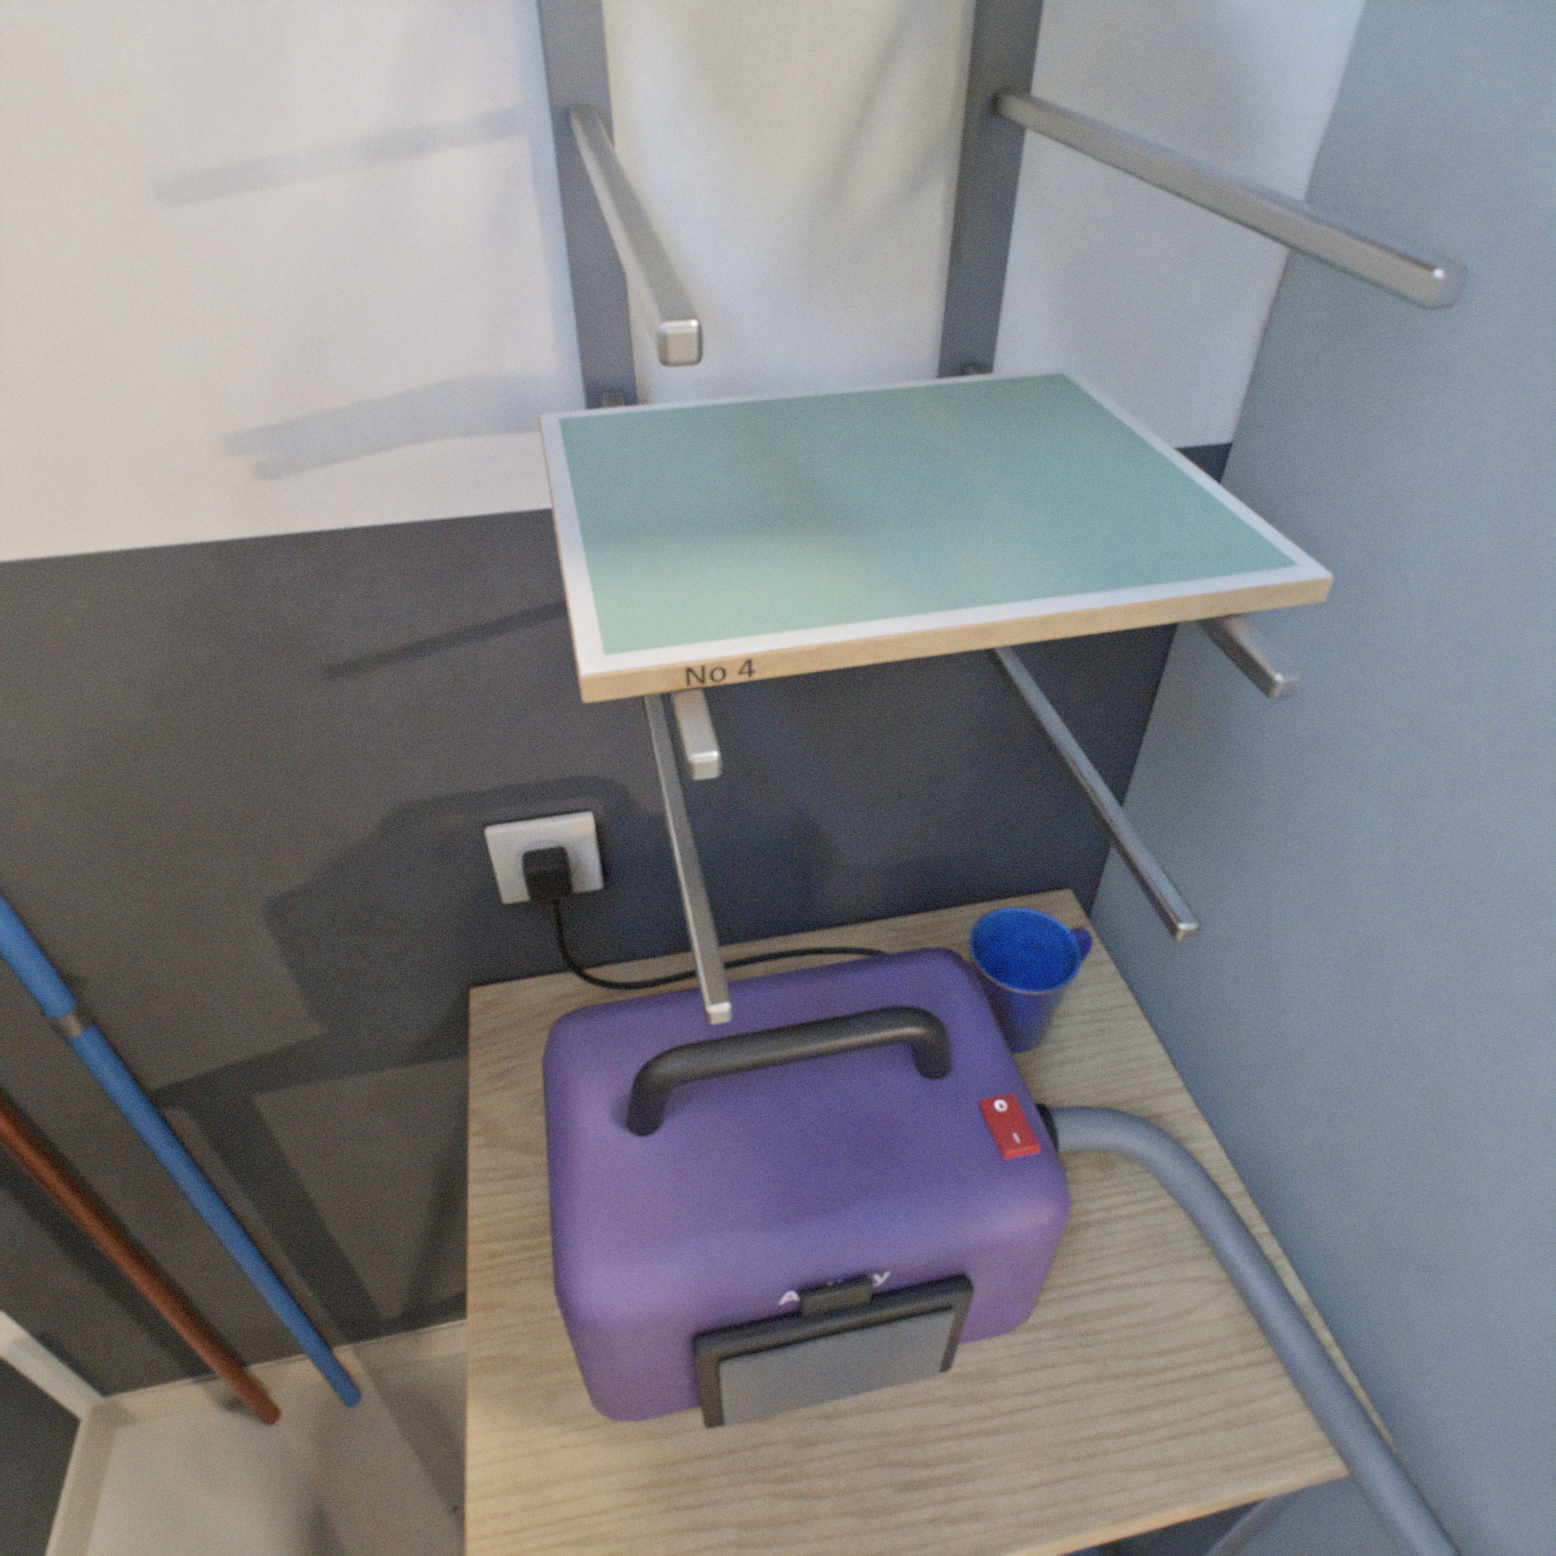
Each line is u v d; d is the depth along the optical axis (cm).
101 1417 129.7
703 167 55.3
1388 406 58.7
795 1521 62.7
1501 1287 59.5
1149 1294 72.7
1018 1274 60.8
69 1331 116.7
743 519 44.7
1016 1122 60.2
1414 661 59.4
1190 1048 89.7
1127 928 98.0
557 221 55.5
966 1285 58.1
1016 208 60.0
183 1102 95.5
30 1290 109.9
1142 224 62.2
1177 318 66.5
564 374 60.7
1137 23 55.2
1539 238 48.5
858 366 64.1
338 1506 126.4
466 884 85.3
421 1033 96.2
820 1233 56.1
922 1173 58.4
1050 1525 62.5
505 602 69.4
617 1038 65.2
